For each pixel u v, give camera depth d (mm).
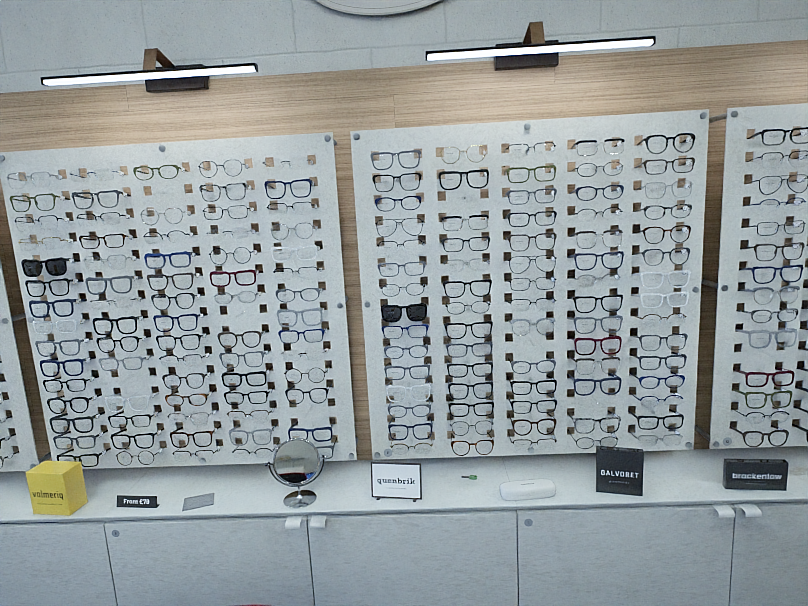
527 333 1562
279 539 1579
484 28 1603
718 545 1530
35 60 1668
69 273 1645
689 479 1616
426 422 1689
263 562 1595
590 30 1593
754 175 1518
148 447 1674
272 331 1654
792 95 1588
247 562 1597
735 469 1538
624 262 1576
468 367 1651
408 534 1560
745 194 1528
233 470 1824
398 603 1603
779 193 1524
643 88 1600
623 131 1510
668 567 1548
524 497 1549
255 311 1645
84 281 1648
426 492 1623
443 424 1688
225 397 1636
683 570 1548
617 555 1547
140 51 1651
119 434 1673
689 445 1664
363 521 1558
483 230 1574
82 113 1674
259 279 1626
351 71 1622
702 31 1582
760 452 1752
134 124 1674
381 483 1599
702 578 1550
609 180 1535
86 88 1660
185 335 1603
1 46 1664
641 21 1583
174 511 1595
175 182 1583
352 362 1788
